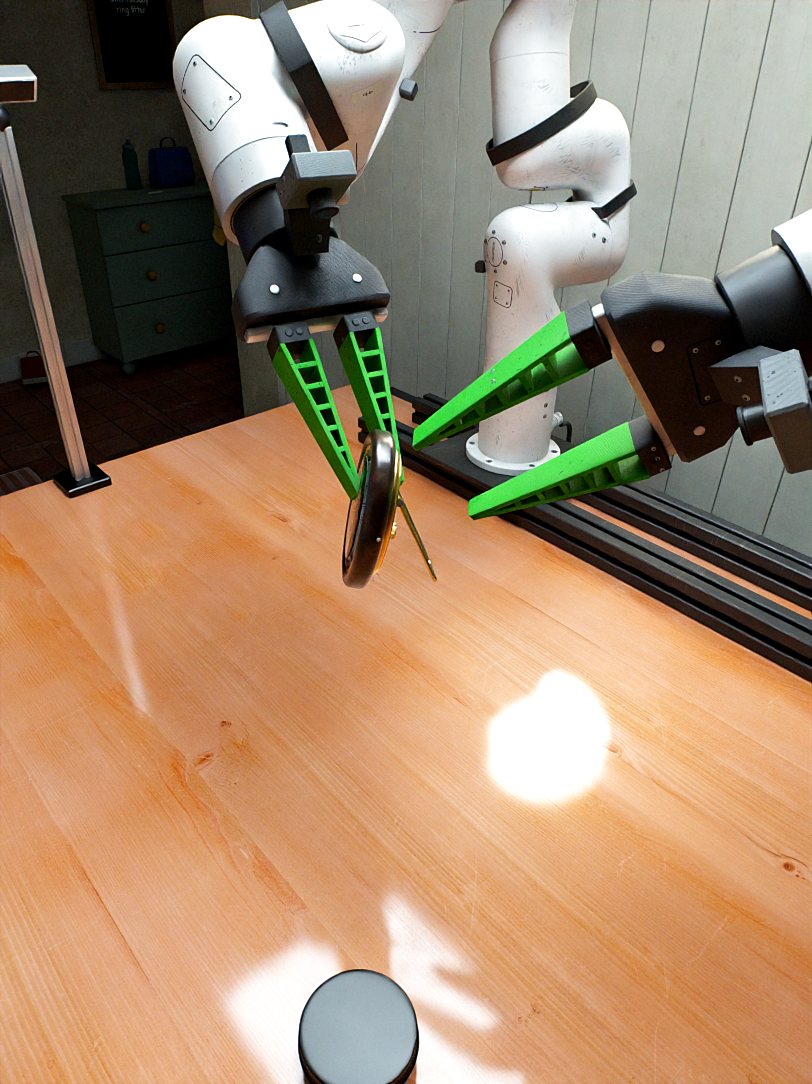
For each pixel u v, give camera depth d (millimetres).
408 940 490
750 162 1017
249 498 977
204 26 453
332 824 565
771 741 638
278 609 784
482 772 609
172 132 3535
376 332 463
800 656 704
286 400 2209
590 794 591
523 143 763
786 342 310
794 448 286
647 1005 455
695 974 471
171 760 614
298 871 532
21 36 2949
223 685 689
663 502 910
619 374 1312
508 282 826
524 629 762
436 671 708
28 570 836
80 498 972
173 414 3199
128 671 702
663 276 333
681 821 570
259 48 452
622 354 348
